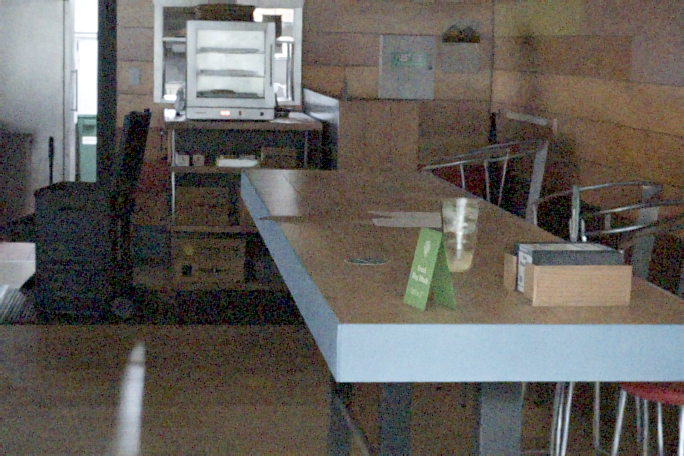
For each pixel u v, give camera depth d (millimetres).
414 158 8199
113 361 7213
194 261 8839
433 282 2817
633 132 7287
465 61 10374
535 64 9204
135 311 8483
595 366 2641
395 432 4180
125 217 8528
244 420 6152
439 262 2762
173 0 10089
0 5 11815
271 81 8657
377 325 2587
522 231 3938
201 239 8826
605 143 7744
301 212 4254
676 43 6692
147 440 5811
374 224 4000
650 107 7038
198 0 10108
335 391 5431
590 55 8030
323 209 4345
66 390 6599
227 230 8779
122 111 10150
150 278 9730
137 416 6175
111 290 8259
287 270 3582
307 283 3100
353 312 2695
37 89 11928
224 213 8804
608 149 7690
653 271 6976
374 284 3013
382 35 10159
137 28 10093
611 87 7654
